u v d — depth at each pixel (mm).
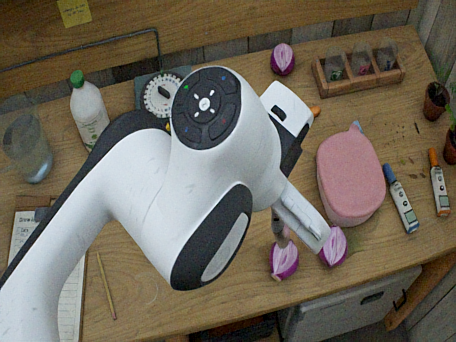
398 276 1368
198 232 405
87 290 993
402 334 1782
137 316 967
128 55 1186
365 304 1487
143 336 948
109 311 972
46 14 1020
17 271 393
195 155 382
